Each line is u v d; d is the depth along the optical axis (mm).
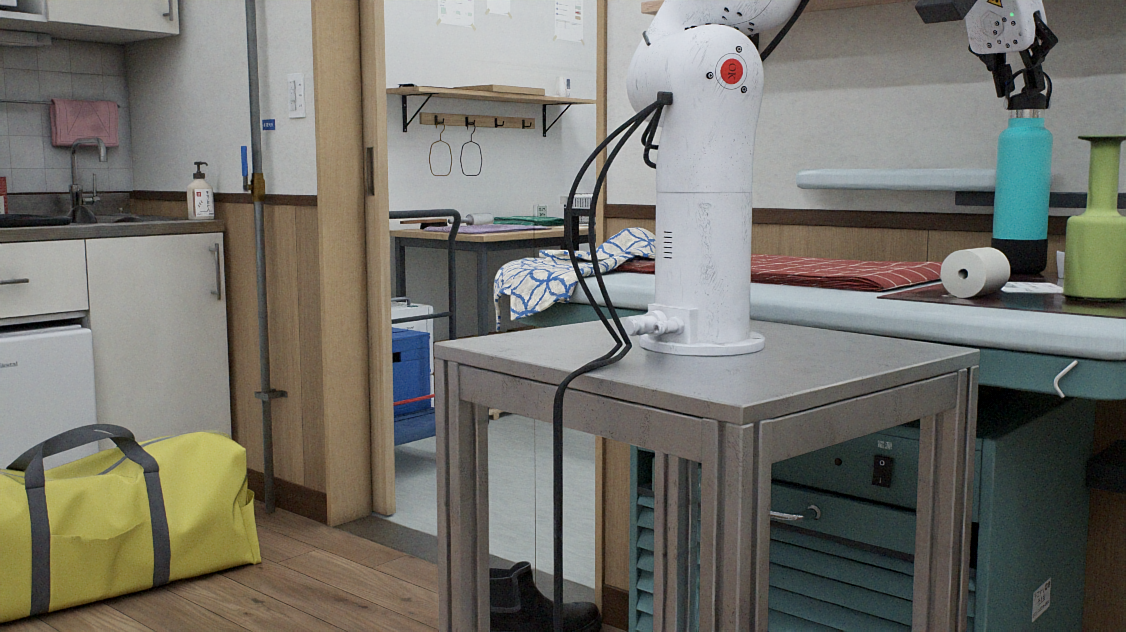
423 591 2554
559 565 937
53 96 3349
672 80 1004
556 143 5147
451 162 4583
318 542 2889
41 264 2806
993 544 1230
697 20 1102
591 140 5343
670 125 1016
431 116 4513
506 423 4227
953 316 1146
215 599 2511
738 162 1016
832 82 1897
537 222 4645
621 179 2227
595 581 2373
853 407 916
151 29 3172
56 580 2385
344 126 2923
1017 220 1529
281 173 3016
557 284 1488
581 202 4007
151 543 2498
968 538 1080
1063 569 1455
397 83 4380
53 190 3373
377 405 3056
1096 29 1612
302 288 3006
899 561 1303
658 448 878
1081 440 1468
